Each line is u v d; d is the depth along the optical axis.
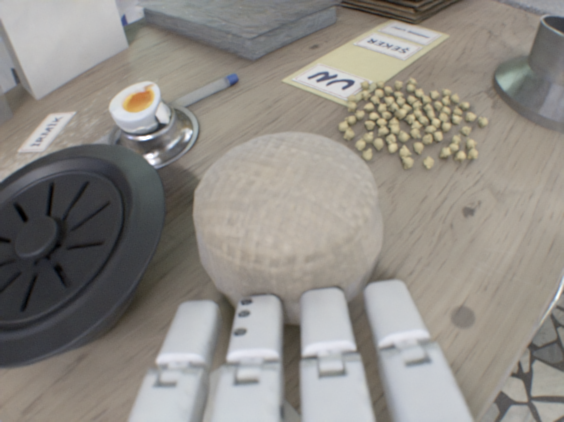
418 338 0.103
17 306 0.123
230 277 0.135
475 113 0.253
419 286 0.171
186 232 0.204
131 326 0.169
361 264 0.139
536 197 0.198
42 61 0.323
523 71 0.252
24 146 0.281
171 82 0.317
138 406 0.085
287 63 0.318
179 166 0.241
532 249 0.176
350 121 0.247
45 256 0.147
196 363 0.105
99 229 0.146
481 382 0.138
